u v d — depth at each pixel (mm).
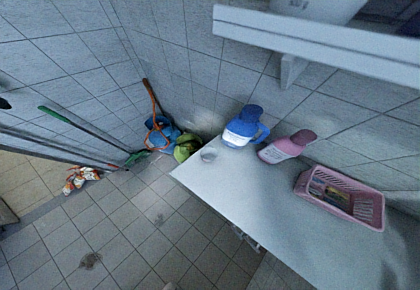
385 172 372
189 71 529
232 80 436
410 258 372
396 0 173
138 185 1208
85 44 519
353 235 399
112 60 619
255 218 413
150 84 859
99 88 665
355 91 271
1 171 1222
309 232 398
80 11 453
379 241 393
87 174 1164
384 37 90
